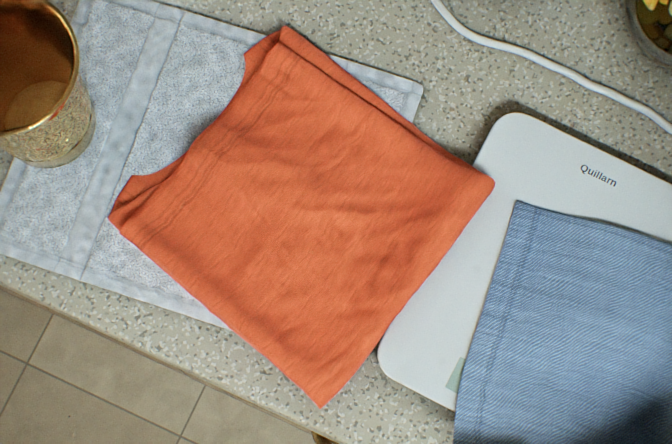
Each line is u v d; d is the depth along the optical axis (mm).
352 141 916
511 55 946
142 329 900
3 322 1825
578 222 892
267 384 889
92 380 1803
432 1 953
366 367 891
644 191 901
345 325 880
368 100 925
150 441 1781
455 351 875
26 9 833
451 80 942
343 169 910
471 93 939
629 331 869
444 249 878
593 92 938
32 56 899
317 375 868
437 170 900
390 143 910
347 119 918
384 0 958
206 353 895
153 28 951
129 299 905
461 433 853
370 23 954
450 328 879
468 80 942
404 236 887
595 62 944
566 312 870
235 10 958
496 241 893
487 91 940
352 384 888
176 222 904
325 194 899
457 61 946
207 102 935
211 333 898
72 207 918
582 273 879
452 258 891
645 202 899
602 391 862
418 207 894
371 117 913
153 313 902
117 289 903
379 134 912
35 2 824
